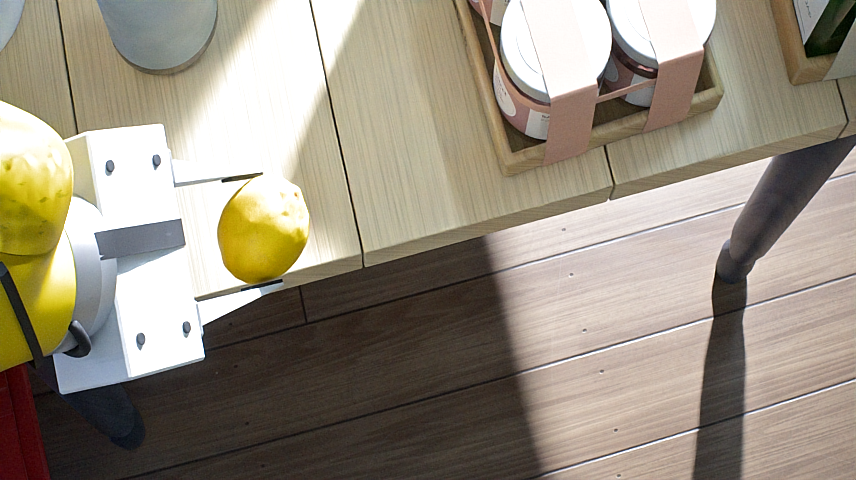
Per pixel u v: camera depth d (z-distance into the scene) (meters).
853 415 1.881
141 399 1.868
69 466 1.847
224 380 1.876
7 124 0.755
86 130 1.126
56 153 0.766
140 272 0.865
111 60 1.138
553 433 1.869
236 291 1.110
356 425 1.867
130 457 1.852
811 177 1.514
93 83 1.134
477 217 1.117
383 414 1.871
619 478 1.859
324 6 1.151
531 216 1.139
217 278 1.103
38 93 1.131
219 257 1.106
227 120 1.129
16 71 1.135
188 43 1.097
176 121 1.129
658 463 1.863
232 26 1.146
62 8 1.147
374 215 1.116
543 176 1.125
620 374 1.887
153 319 0.868
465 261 1.915
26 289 0.771
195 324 0.896
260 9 1.149
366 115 1.132
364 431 1.865
